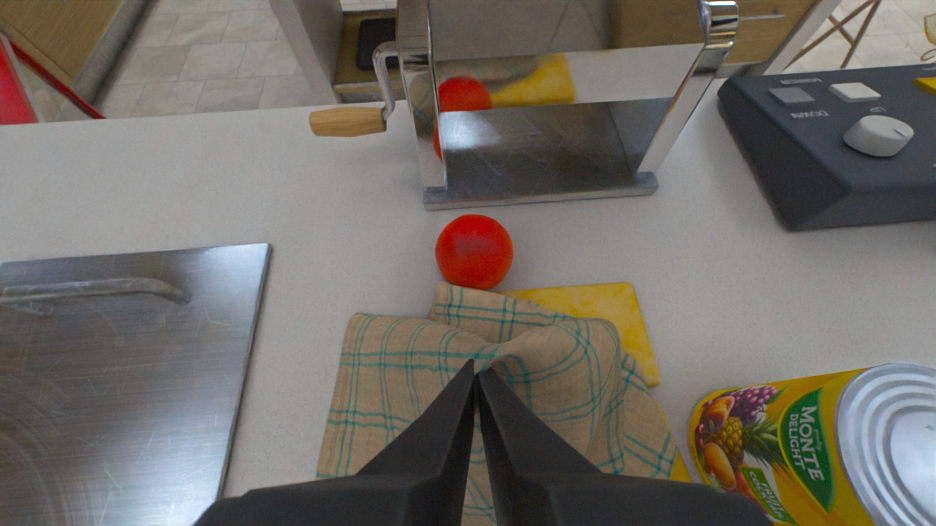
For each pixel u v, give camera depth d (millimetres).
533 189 288
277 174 316
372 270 273
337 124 263
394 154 323
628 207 294
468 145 310
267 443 222
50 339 247
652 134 256
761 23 1383
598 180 291
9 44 975
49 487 208
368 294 264
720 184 302
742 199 295
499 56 195
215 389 230
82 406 227
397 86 1522
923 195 240
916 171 236
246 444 222
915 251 272
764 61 1558
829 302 255
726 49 202
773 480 155
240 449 221
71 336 248
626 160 300
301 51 1327
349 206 299
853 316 250
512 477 68
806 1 1321
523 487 59
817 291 259
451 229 234
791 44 1452
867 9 1913
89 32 1647
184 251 276
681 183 303
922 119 273
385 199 302
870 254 271
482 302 227
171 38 1914
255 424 227
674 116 240
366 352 222
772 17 1324
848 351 240
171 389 231
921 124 269
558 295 249
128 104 1694
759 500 168
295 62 1810
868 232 279
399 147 327
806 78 318
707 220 287
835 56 1754
